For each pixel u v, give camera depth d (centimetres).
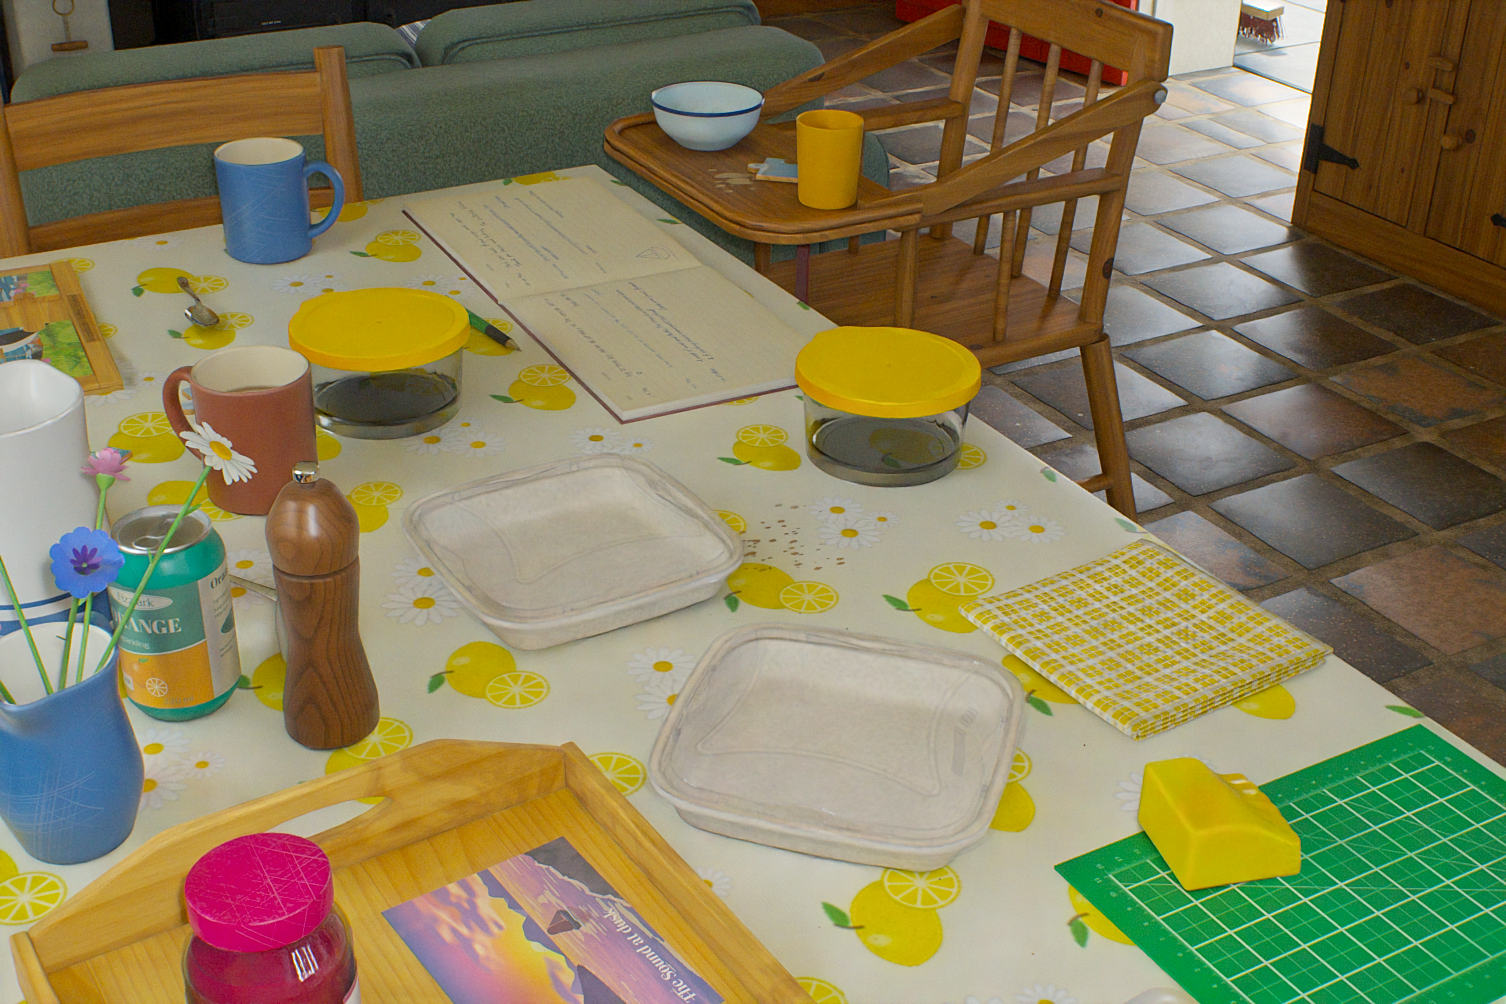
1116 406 218.6
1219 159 444.9
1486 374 339.5
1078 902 96.5
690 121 201.4
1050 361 341.0
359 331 140.5
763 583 123.7
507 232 177.0
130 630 105.2
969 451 140.9
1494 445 314.3
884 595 122.6
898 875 98.1
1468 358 345.6
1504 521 291.6
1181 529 287.0
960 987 90.9
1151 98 200.9
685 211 248.6
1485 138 357.5
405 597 121.2
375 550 126.5
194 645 106.0
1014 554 127.7
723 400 147.6
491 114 229.1
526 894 94.9
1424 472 305.2
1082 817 102.7
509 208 182.7
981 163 193.6
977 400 325.8
